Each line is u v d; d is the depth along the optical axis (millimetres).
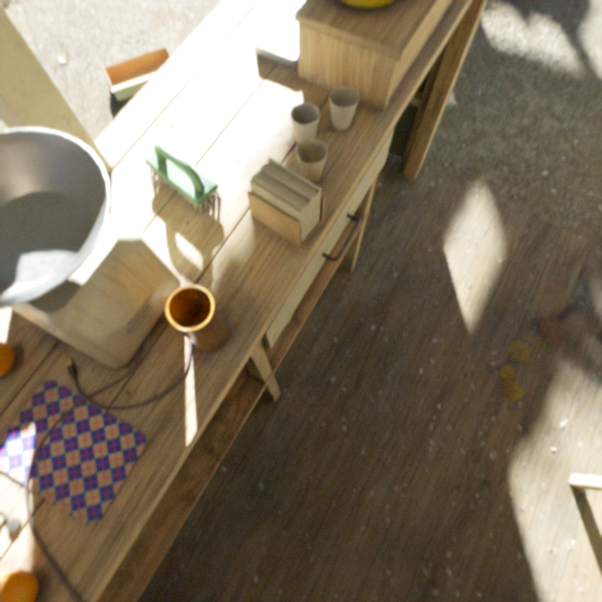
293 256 825
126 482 691
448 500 1474
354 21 836
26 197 581
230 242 841
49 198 579
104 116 2144
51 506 682
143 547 1067
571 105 2067
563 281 1746
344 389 1620
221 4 1086
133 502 680
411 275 1778
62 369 761
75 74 2253
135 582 1040
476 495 1476
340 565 1415
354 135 924
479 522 1446
